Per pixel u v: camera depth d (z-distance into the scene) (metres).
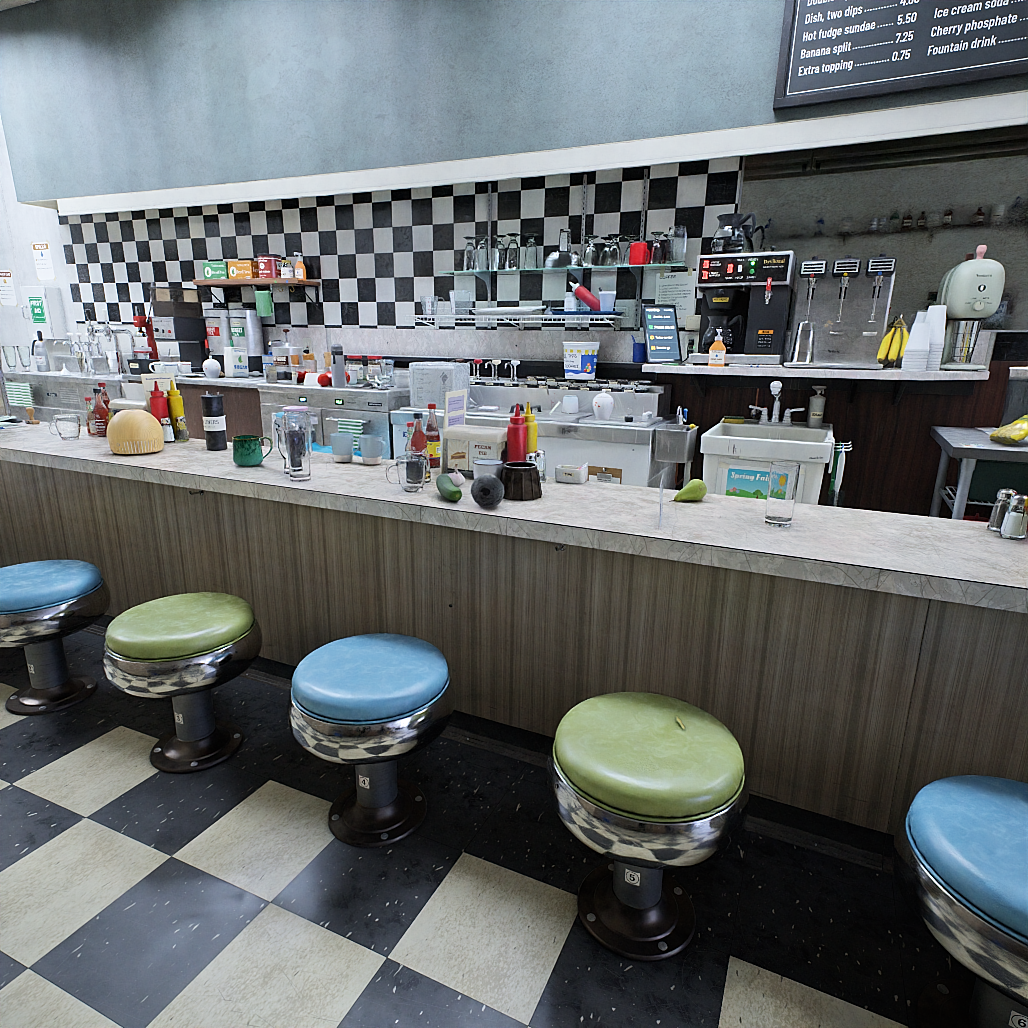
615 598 1.712
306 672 1.554
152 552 2.471
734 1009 1.238
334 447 2.285
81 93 4.462
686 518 1.648
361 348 4.322
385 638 1.728
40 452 2.401
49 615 2.031
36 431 2.883
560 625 1.801
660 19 2.933
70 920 1.409
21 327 5.758
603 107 3.111
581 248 3.563
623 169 3.393
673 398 3.554
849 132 2.740
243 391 4.072
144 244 4.922
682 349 3.469
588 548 1.711
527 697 1.904
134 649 1.704
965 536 1.529
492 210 3.735
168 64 4.109
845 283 2.899
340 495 1.853
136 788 1.805
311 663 1.595
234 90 3.952
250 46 3.836
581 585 1.745
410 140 3.555
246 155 4.024
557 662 1.833
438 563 1.927
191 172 4.232
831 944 1.373
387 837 1.617
